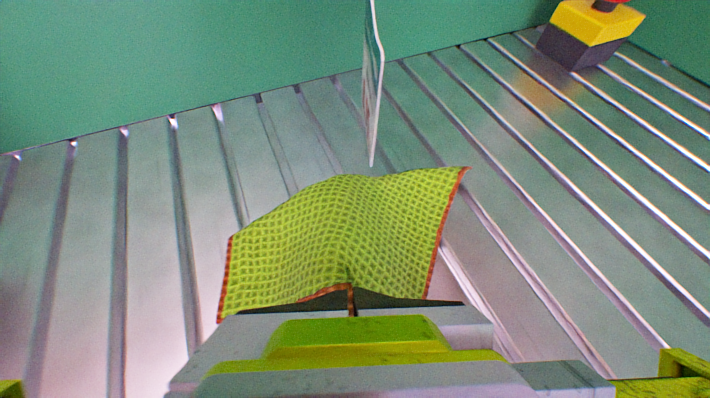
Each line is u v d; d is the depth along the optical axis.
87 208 0.226
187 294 0.194
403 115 0.300
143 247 0.208
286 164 0.269
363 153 0.262
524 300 0.190
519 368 0.056
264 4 0.243
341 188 0.201
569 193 0.240
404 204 0.223
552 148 0.268
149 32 0.226
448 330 0.071
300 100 0.322
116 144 0.264
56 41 0.208
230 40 0.255
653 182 0.247
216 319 0.179
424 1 0.301
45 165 0.249
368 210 0.198
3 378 0.162
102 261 0.202
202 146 0.264
